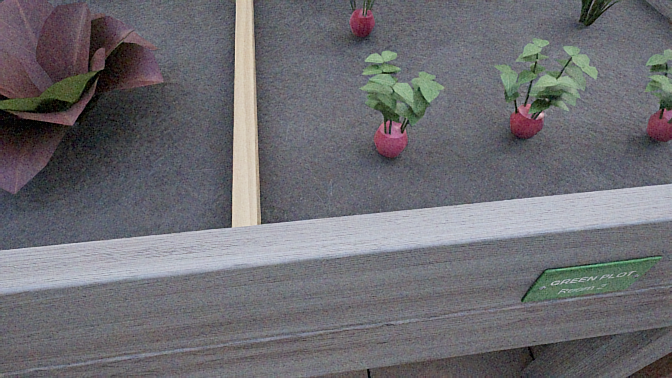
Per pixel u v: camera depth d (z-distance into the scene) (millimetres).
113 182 384
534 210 331
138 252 297
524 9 609
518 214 328
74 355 363
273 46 532
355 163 407
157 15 568
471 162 414
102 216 360
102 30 411
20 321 306
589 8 572
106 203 369
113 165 399
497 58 527
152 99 462
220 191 386
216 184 390
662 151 432
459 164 412
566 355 821
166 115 446
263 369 458
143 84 386
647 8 629
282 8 593
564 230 321
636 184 405
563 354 831
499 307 420
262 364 446
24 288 278
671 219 331
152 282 292
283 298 338
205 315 341
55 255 293
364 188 389
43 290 280
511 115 427
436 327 436
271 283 317
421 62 521
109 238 347
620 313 486
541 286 385
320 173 399
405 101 334
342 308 368
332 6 602
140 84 387
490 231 317
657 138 431
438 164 412
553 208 333
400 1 617
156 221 361
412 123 354
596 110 476
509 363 1025
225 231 310
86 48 399
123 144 419
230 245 302
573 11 613
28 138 368
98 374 403
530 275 372
